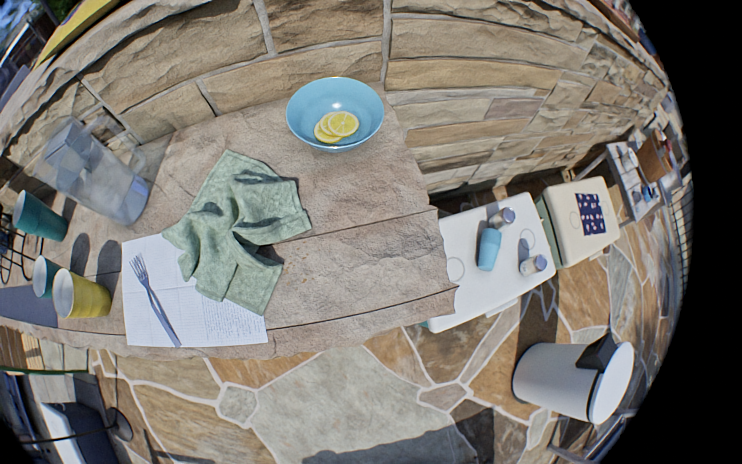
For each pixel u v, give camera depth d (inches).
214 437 39.84
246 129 20.06
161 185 19.27
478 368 40.19
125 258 17.41
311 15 14.11
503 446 30.87
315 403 42.02
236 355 14.45
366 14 14.40
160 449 37.82
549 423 29.48
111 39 10.38
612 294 36.90
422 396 40.08
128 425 39.57
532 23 12.96
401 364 43.10
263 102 20.94
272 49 16.36
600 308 36.95
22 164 15.56
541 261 26.65
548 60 16.86
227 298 15.57
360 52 17.41
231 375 45.16
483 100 24.12
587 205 32.11
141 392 43.91
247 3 12.31
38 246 19.43
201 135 20.48
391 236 16.07
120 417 40.16
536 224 32.91
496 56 17.65
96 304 14.29
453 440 34.79
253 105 21.05
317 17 14.33
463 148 33.81
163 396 43.63
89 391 43.21
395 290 14.94
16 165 15.09
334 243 16.30
